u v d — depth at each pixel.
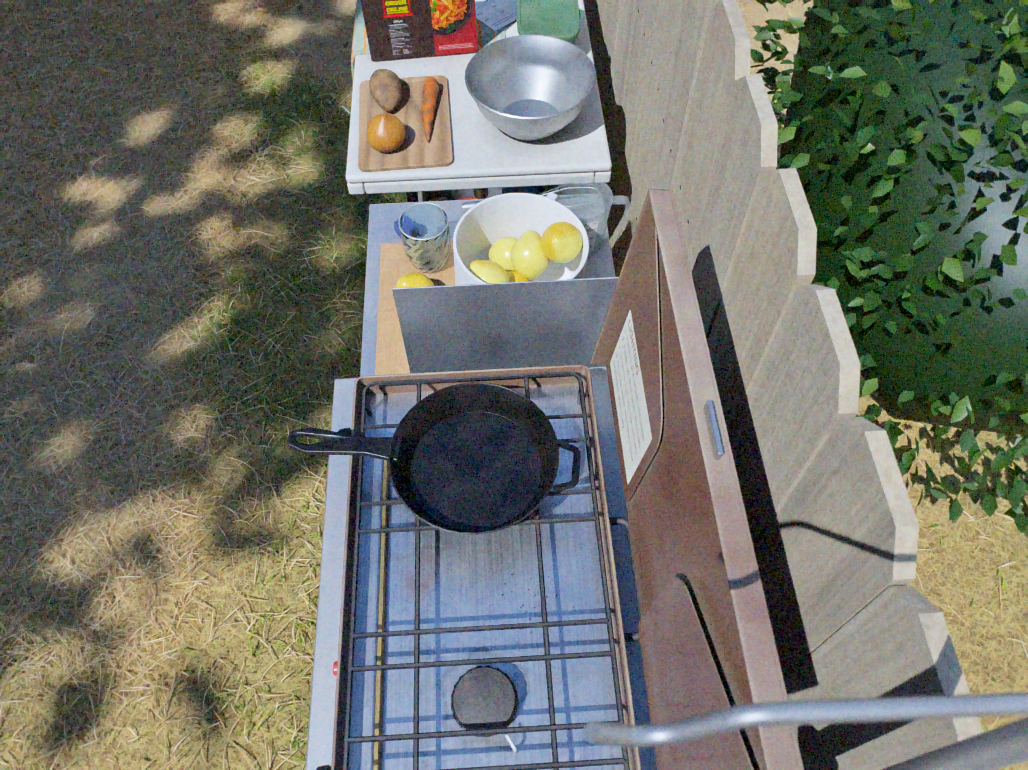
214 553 1.856
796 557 0.805
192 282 2.275
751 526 0.946
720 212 1.007
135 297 2.260
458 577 0.956
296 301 2.251
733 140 0.939
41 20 2.970
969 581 1.806
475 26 1.576
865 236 1.538
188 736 1.646
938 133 1.422
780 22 1.739
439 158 1.454
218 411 2.058
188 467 1.975
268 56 2.818
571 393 1.092
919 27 1.483
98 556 1.854
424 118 1.493
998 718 1.651
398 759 0.851
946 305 1.451
